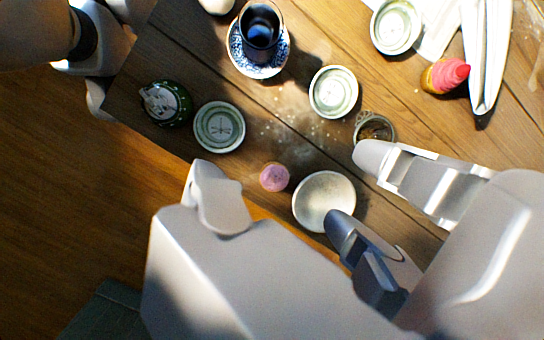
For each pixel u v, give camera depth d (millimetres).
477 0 320
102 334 1053
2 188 1103
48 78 1005
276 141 401
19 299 1274
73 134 1080
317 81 369
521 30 398
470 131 440
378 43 365
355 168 432
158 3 326
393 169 108
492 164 466
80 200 1166
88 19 346
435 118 424
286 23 353
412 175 88
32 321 1322
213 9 311
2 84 985
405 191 89
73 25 314
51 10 252
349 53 376
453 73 345
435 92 381
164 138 377
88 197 1167
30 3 220
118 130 1099
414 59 390
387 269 93
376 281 89
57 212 1169
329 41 367
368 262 99
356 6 358
